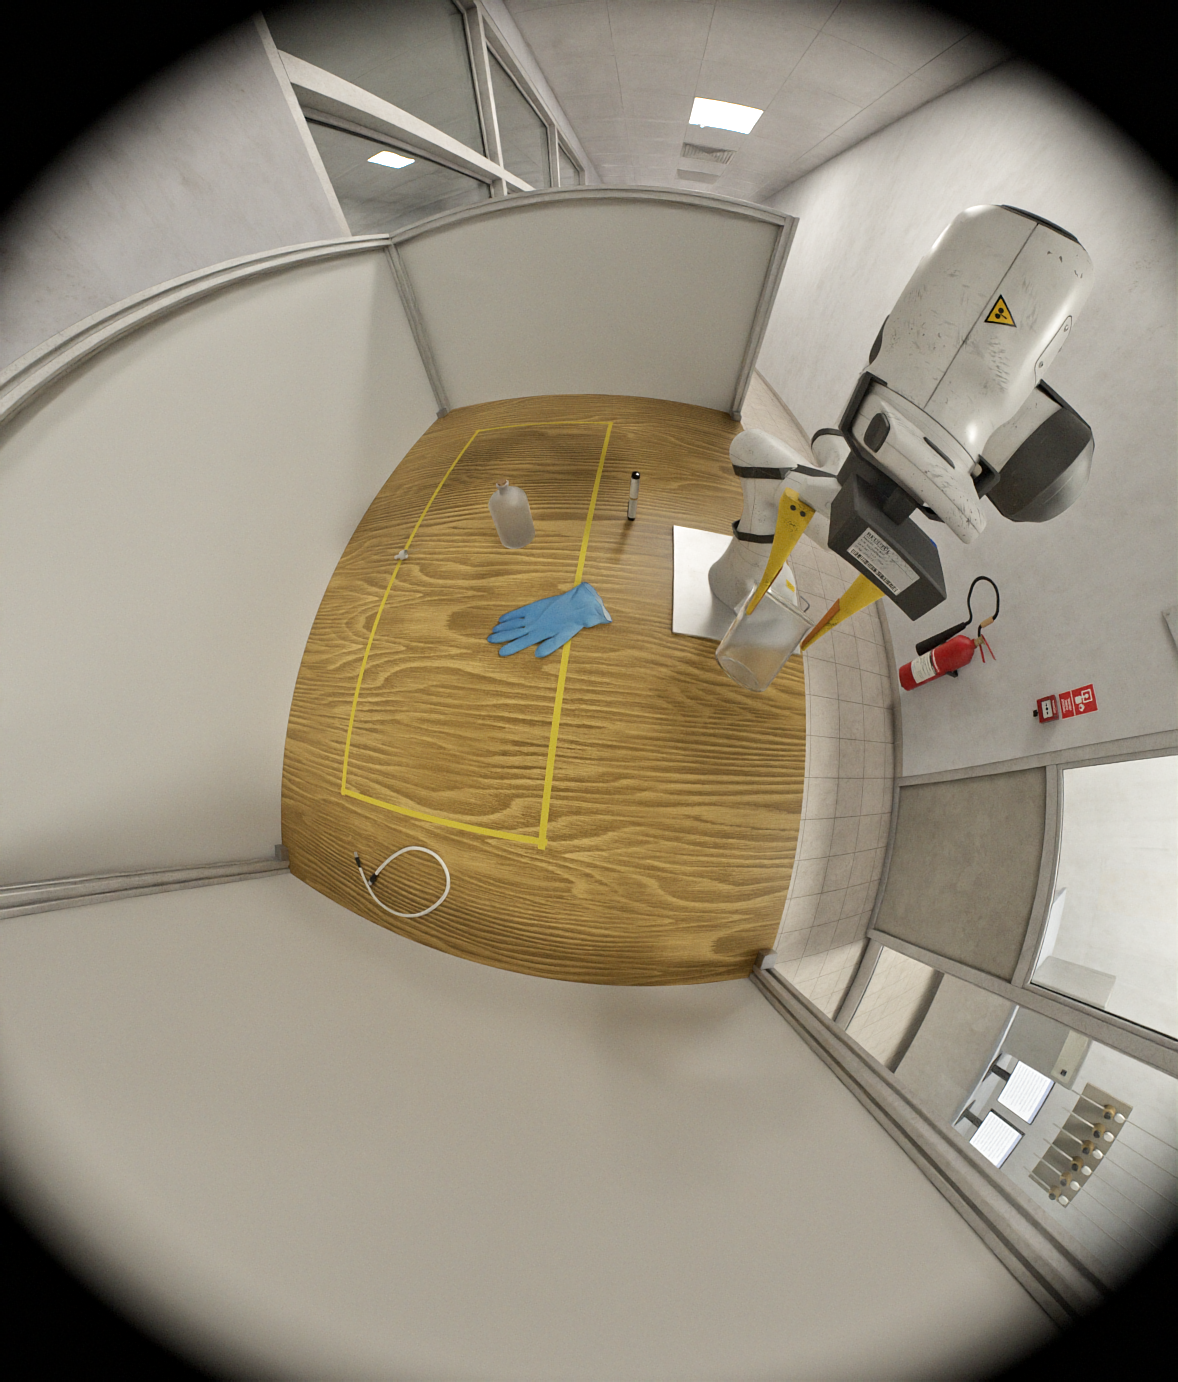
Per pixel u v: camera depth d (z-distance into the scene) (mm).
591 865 598
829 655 1540
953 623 918
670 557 736
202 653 304
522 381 862
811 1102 112
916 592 101
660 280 343
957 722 909
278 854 532
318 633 707
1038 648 383
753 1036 302
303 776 620
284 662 615
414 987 368
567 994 482
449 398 891
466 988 427
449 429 908
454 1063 209
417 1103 113
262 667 526
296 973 227
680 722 655
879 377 56
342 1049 140
